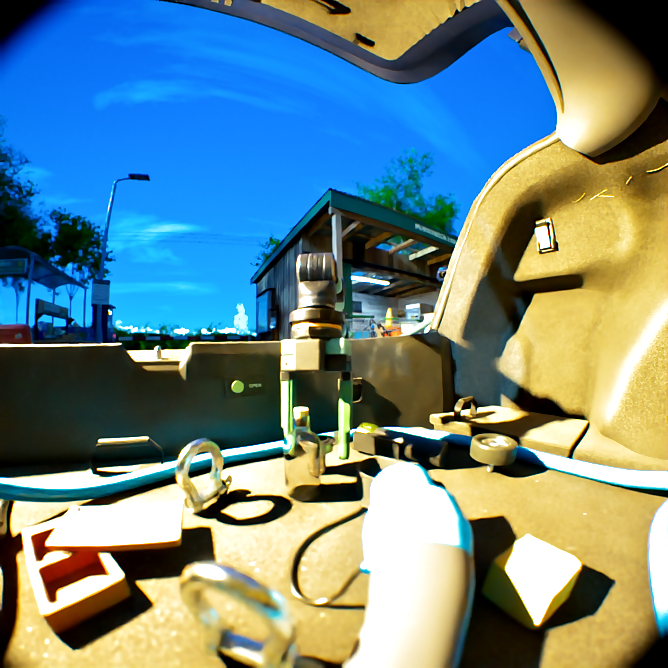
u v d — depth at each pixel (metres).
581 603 0.085
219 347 0.414
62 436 0.283
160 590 0.125
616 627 0.058
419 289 8.238
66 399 0.292
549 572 0.096
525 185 0.368
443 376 0.524
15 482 0.145
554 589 0.083
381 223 3.659
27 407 0.258
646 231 0.251
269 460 0.363
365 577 0.151
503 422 0.411
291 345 0.317
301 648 0.096
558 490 0.215
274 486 0.289
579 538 0.140
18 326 1.564
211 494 0.239
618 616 0.064
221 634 0.087
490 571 0.118
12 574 0.090
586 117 0.206
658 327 0.209
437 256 5.503
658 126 0.147
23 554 0.111
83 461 0.296
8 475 0.204
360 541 0.192
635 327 0.262
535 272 0.446
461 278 0.511
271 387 0.444
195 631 0.100
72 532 0.132
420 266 5.607
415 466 0.194
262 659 0.078
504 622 0.094
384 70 0.629
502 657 0.073
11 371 0.247
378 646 0.070
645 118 0.146
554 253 0.405
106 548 0.131
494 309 0.539
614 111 0.168
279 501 0.257
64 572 0.108
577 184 0.311
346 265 4.527
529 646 0.073
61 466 0.264
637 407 0.235
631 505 0.149
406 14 0.405
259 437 0.429
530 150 0.325
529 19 0.131
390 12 0.416
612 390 0.283
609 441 0.256
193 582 0.083
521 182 0.371
